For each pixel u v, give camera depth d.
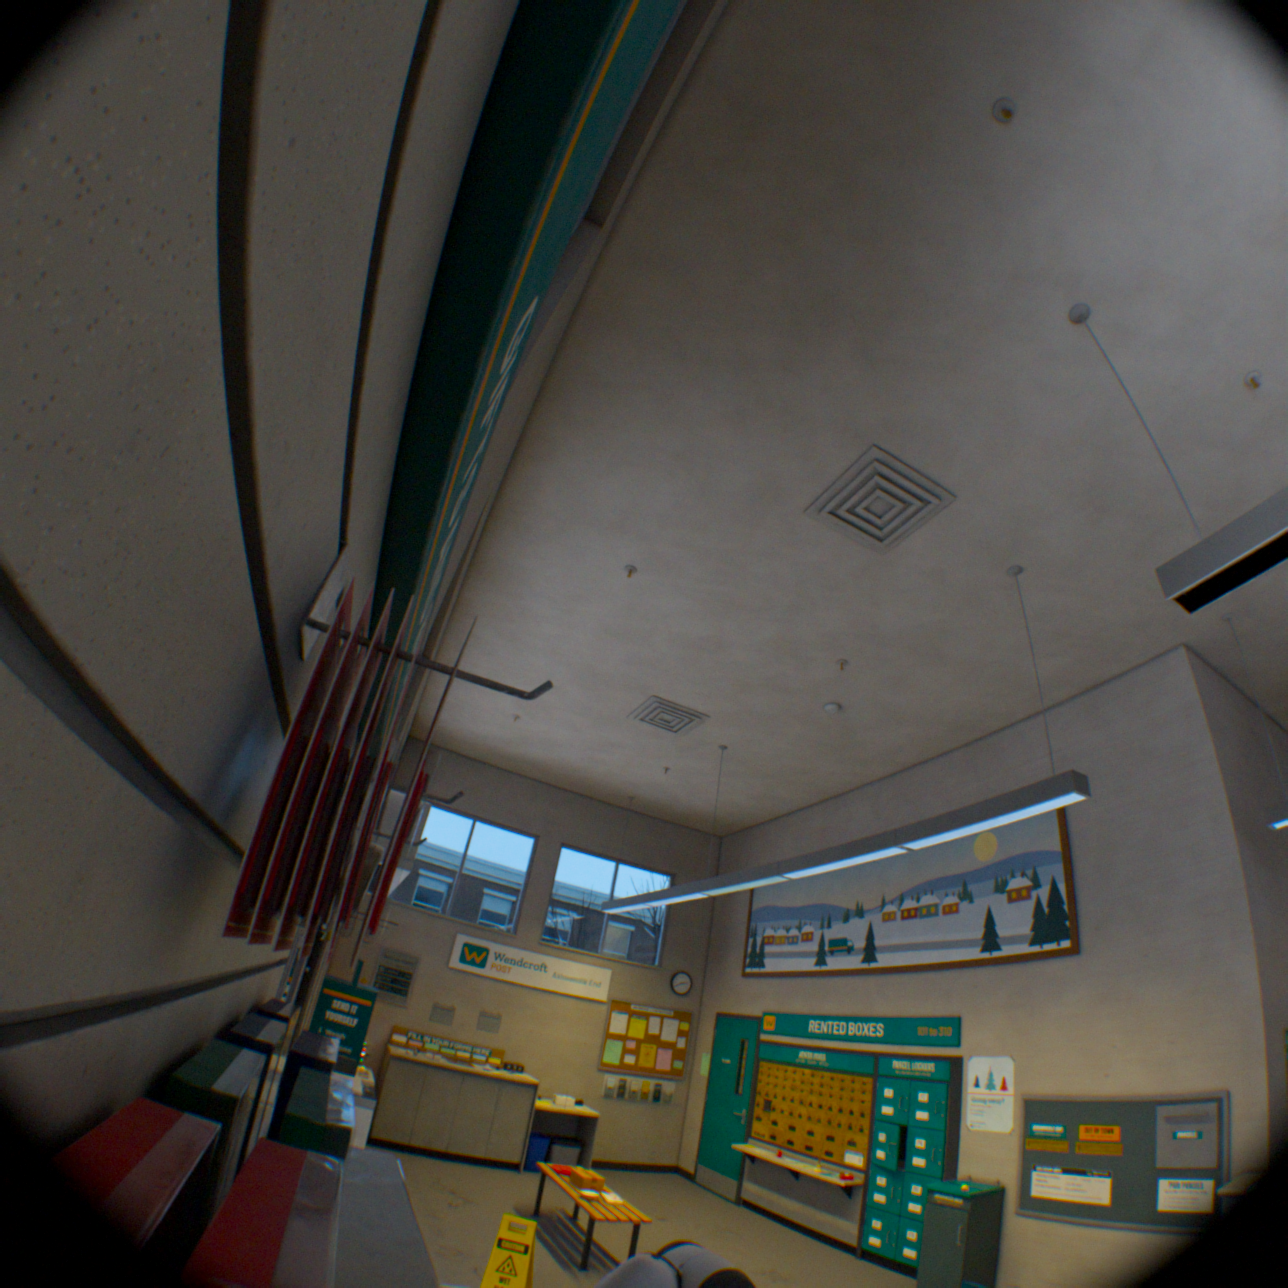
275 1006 0.548
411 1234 0.447
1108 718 4.218
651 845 8.353
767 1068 5.895
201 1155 0.153
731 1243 4.032
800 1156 4.880
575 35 0.174
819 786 6.777
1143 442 2.684
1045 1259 2.586
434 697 6.467
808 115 1.908
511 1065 6.148
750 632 4.563
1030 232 2.065
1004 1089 3.603
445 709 6.679
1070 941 3.723
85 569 0.094
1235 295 1.984
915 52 1.657
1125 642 3.941
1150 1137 2.539
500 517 3.964
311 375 0.171
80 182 0.055
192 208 0.081
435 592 0.740
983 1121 3.599
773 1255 3.797
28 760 0.089
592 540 4.010
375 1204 0.494
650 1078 6.781
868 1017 5.064
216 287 0.101
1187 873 3.193
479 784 7.710
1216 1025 2.574
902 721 5.305
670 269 2.495
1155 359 2.331
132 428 0.094
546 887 7.455
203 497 0.134
